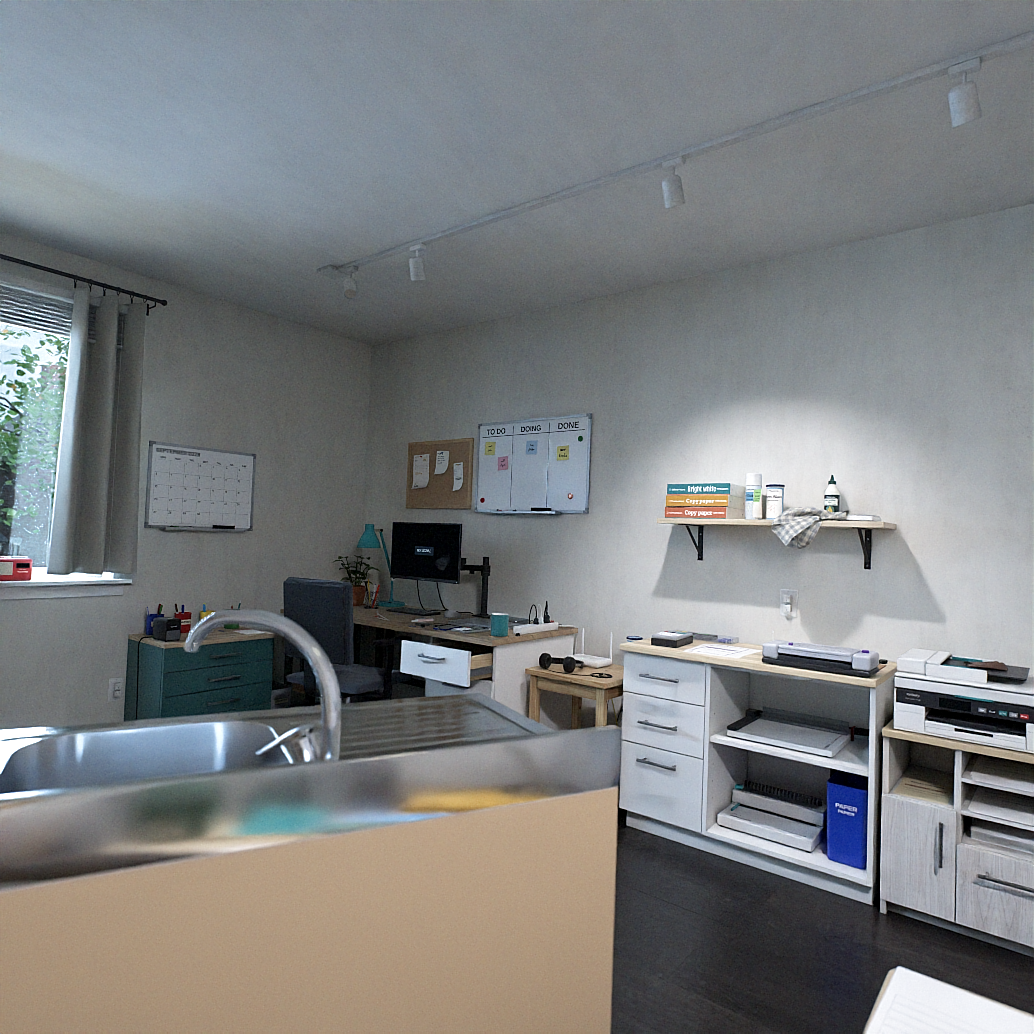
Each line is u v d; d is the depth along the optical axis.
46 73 1.962
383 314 4.023
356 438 4.615
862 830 2.351
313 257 3.218
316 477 4.369
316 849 0.826
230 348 3.910
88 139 2.294
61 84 2.009
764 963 1.967
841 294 2.859
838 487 2.827
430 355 4.349
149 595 3.573
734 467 3.101
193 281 3.597
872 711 2.294
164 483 3.618
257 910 0.794
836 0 1.593
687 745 2.685
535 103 2.013
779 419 2.989
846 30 1.684
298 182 2.526
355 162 2.374
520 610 3.804
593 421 3.575
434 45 1.790
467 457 4.092
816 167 2.295
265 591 4.094
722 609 3.101
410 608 3.905
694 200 2.547
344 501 4.541
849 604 2.779
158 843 0.747
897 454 2.700
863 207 2.551
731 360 3.135
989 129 2.054
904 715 2.254
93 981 0.717
